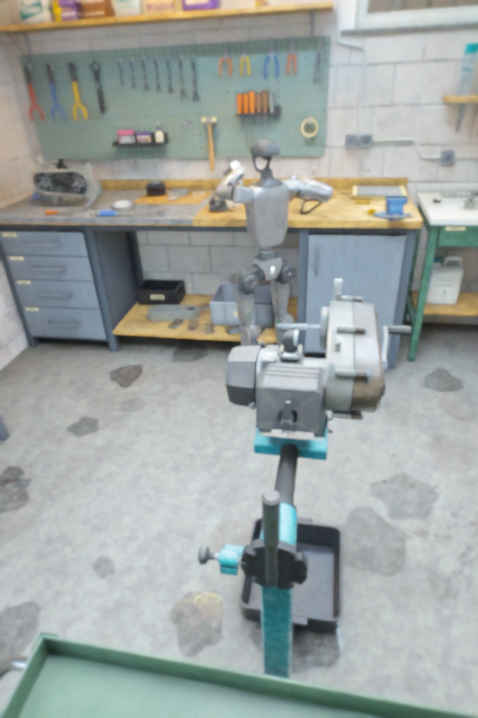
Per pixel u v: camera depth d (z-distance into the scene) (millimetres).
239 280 2451
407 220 2363
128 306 3450
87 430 2521
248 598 1681
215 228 2627
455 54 2535
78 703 715
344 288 2644
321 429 1056
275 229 2328
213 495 2101
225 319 3078
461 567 1753
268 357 1008
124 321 3232
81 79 2927
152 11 2559
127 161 3163
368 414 2529
